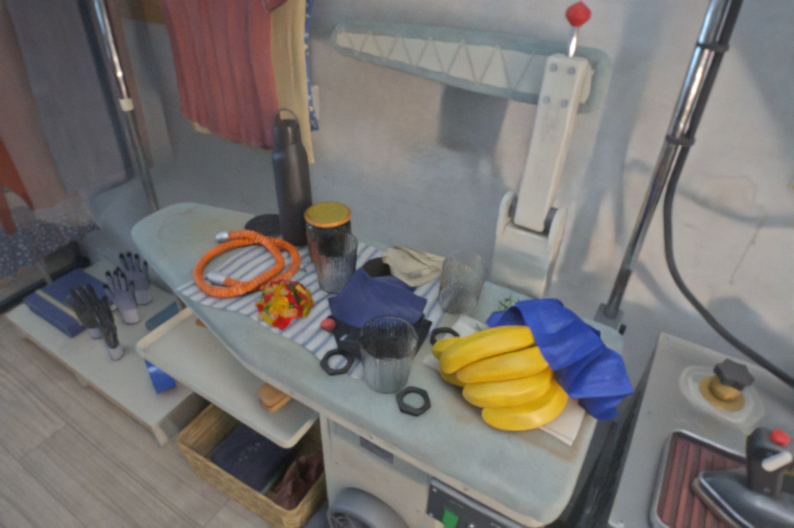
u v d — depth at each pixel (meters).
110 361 1.785
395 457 0.916
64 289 2.001
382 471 0.968
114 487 1.538
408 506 0.984
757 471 0.558
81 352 1.813
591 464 1.330
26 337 2.039
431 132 1.089
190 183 1.668
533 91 0.841
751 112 0.762
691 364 0.843
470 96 1.001
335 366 0.797
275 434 1.044
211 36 0.981
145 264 1.941
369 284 0.925
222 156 1.508
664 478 0.652
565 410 0.739
